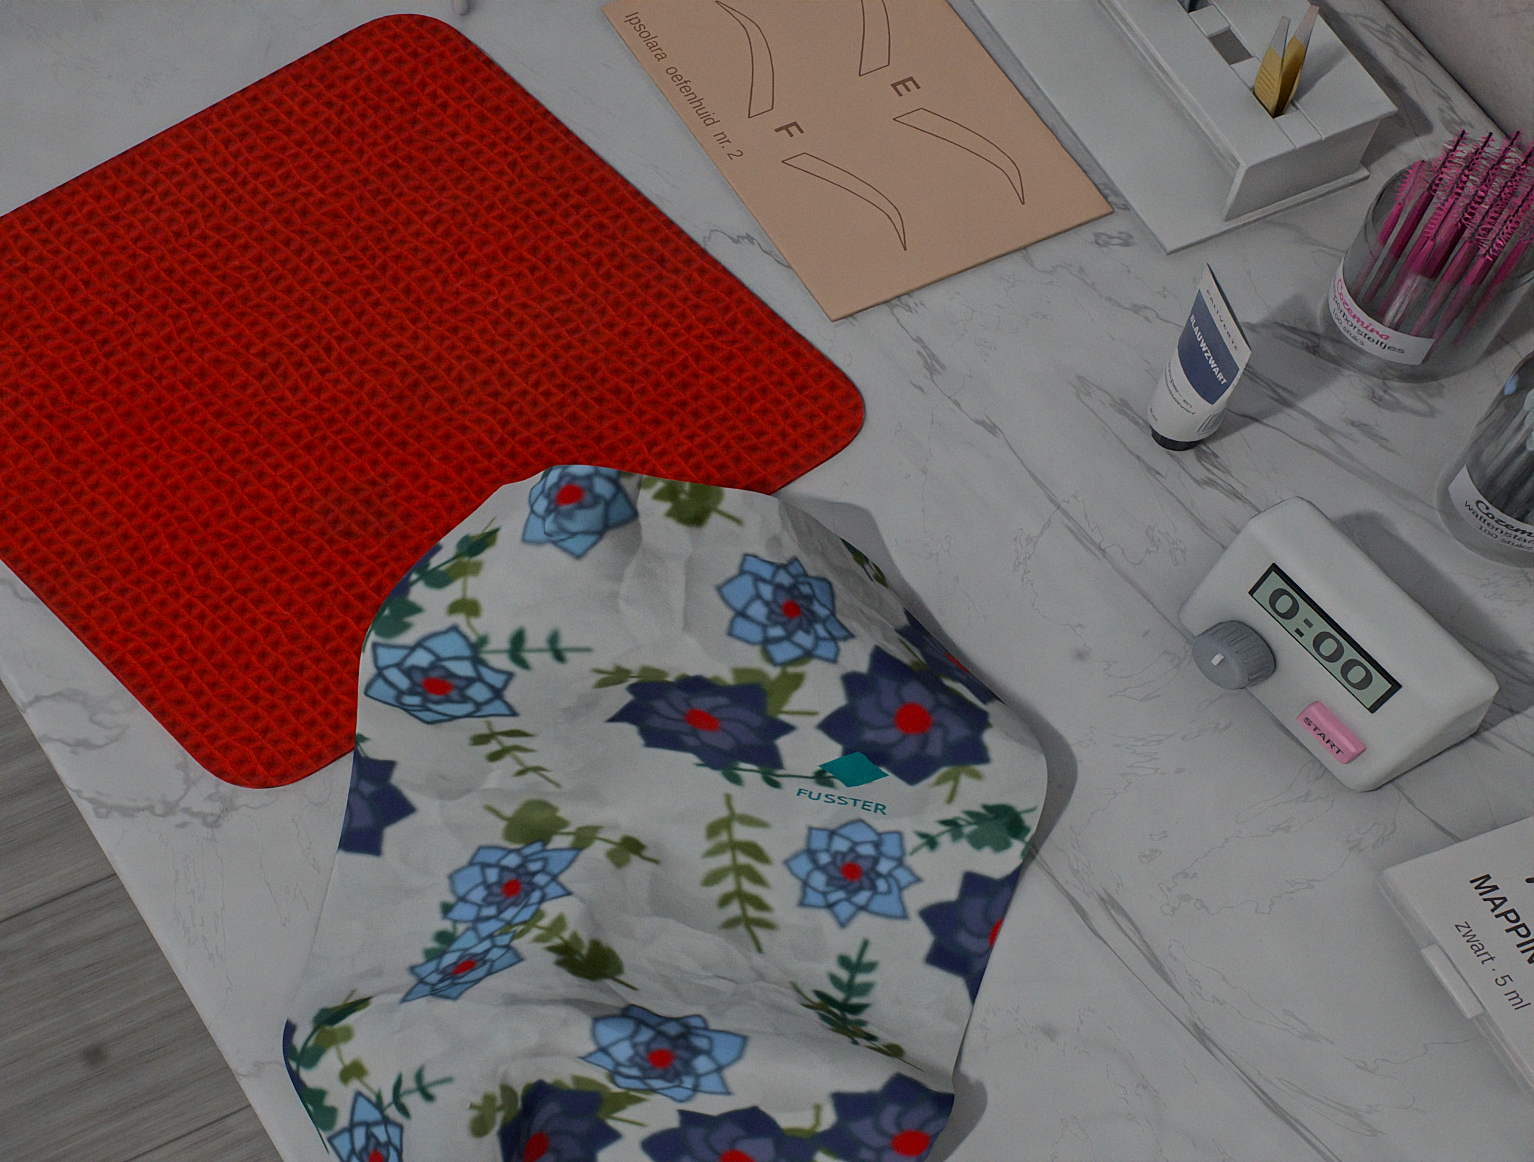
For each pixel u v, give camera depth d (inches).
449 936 27.81
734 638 26.54
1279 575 27.05
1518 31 30.96
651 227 31.64
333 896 28.32
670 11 32.89
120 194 31.87
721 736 27.38
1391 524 30.08
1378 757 27.70
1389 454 30.44
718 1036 26.19
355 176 31.96
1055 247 31.61
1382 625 26.53
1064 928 28.17
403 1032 26.40
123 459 30.42
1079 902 28.28
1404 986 27.90
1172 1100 27.42
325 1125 27.06
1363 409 30.68
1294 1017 27.77
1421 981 27.92
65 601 29.69
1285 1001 27.84
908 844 28.23
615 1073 26.26
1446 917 27.58
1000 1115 27.37
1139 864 28.45
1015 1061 27.59
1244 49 32.54
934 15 32.84
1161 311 31.24
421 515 30.10
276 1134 27.37
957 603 29.72
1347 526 30.08
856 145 32.08
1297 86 30.30
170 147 32.13
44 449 30.47
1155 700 29.22
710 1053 26.06
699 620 26.46
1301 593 26.92
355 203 31.80
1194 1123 27.33
